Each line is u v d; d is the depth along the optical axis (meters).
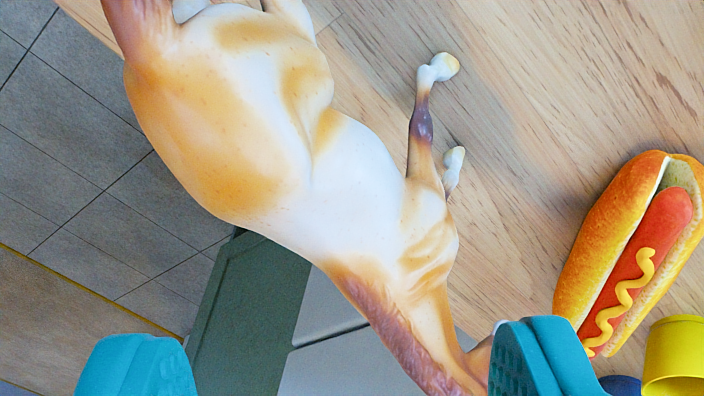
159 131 0.178
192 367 1.569
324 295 1.121
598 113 0.290
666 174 0.304
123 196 1.881
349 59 0.285
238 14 0.174
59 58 1.451
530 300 0.436
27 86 1.544
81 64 1.457
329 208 0.199
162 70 0.165
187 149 0.177
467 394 0.242
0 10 1.359
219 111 0.169
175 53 0.165
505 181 0.338
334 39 0.277
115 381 0.084
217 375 1.468
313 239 0.208
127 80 0.176
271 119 0.172
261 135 0.173
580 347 0.093
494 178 0.337
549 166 0.324
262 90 0.169
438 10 0.257
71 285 2.438
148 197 1.867
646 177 0.280
